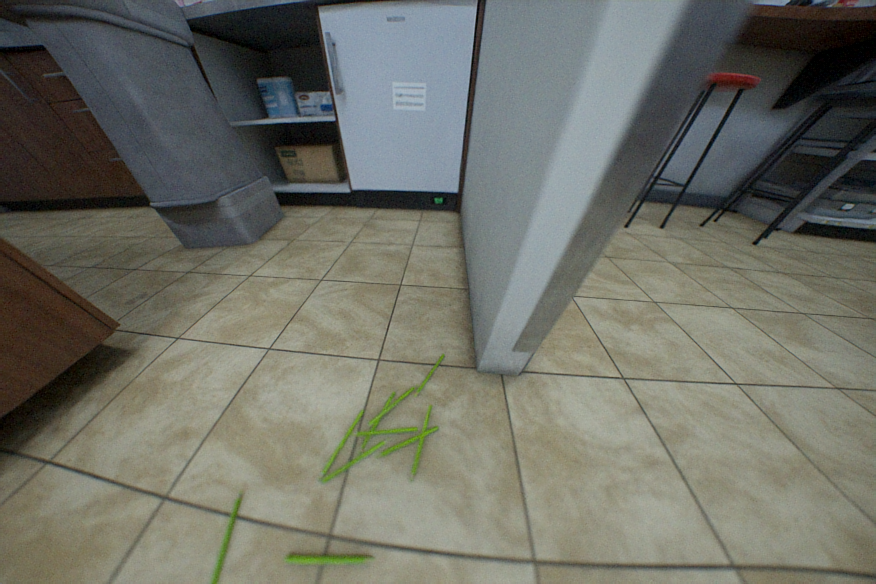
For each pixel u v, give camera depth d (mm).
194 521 279
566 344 545
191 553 255
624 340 557
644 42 134
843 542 261
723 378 469
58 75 845
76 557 238
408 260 849
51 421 360
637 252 948
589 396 441
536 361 506
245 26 857
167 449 345
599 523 292
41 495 279
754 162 1362
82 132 1053
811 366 489
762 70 1055
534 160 235
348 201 1335
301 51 1198
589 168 193
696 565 253
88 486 294
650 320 615
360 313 620
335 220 1169
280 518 291
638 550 269
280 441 368
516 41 319
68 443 335
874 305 692
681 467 341
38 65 848
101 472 310
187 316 597
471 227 743
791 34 849
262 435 374
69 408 381
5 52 824
